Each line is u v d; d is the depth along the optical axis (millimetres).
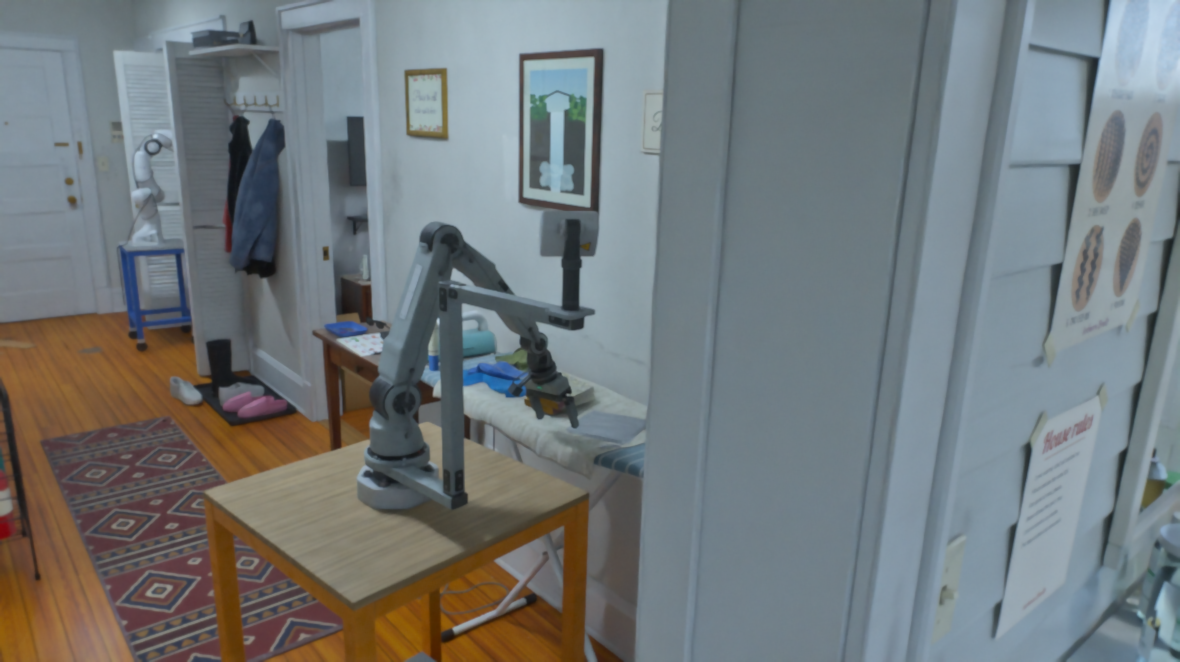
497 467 1872
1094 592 1244
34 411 4433
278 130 4118
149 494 3517
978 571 898
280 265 4503
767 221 694
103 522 3270
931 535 721
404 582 1413
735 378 749
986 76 609
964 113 600
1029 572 996
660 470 849
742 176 708
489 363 2497
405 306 1650
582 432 1996
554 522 1696
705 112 714
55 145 6108
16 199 6030
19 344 5624
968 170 624
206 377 5081
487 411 2162
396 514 1638
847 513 676
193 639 2569
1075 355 954
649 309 2240
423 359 1648
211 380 4713
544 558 2443
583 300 2460
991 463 860
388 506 1656
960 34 563
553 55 2366
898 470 651
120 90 5623
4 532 2798
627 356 2341
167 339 5881
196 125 4734
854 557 682
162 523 3276
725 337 751
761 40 671
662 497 853
